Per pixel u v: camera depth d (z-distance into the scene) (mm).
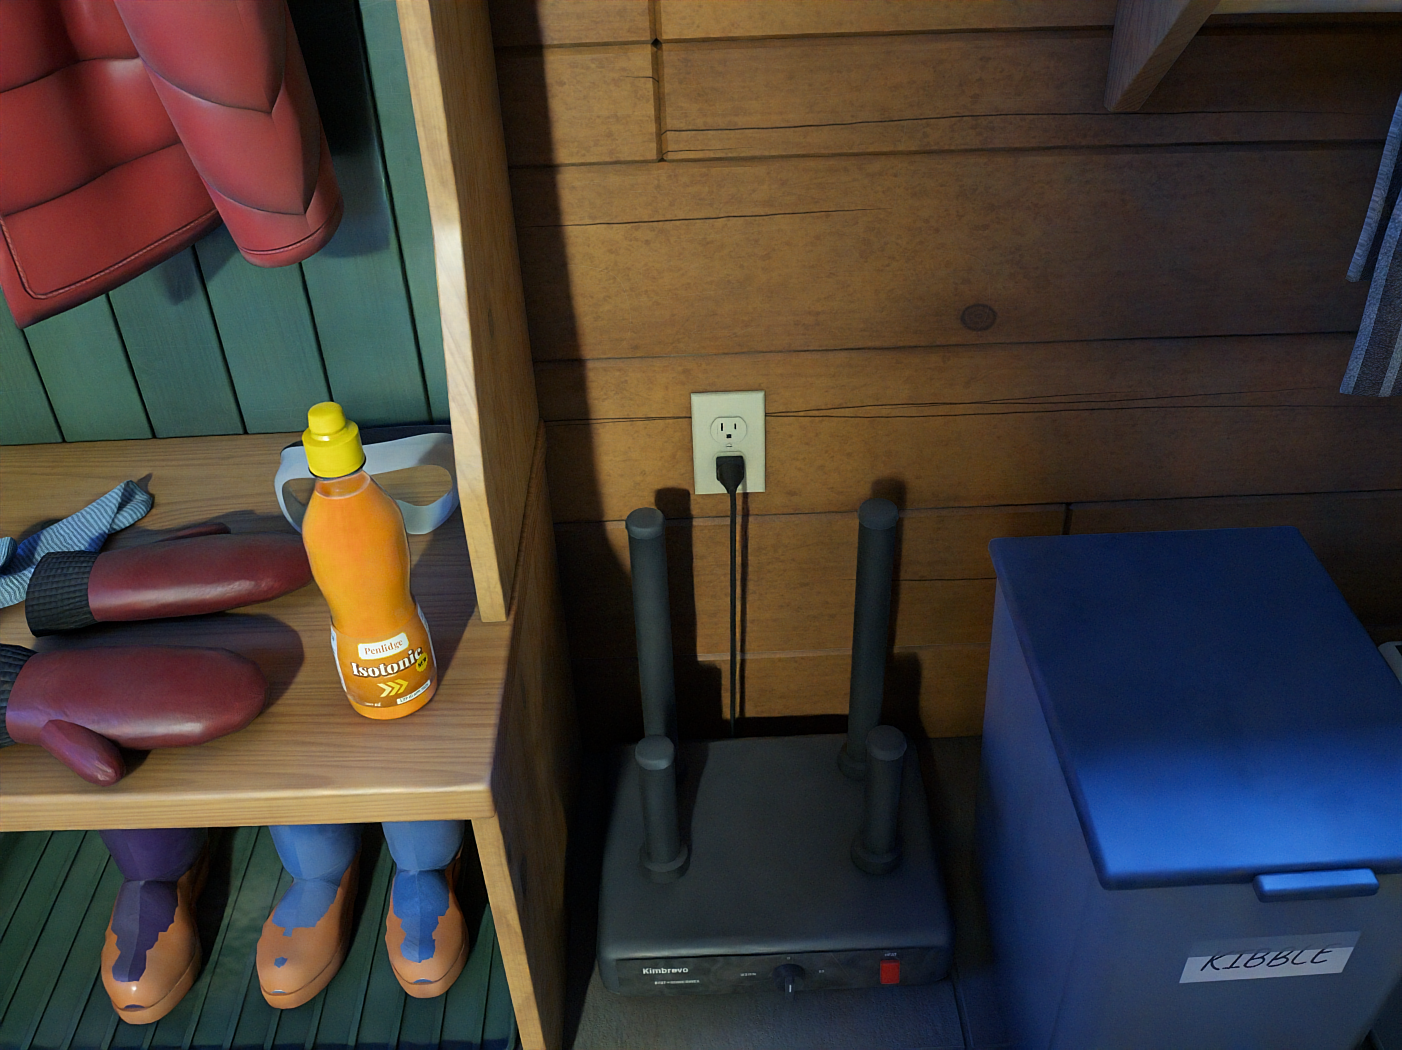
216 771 831
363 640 823
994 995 1183
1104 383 1182
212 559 946
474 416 858
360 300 1099
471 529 894
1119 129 1034
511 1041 1127
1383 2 849
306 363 1135
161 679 842
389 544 790
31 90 822
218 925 1270
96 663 852
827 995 1190
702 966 1150
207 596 933
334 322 1111
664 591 1159
